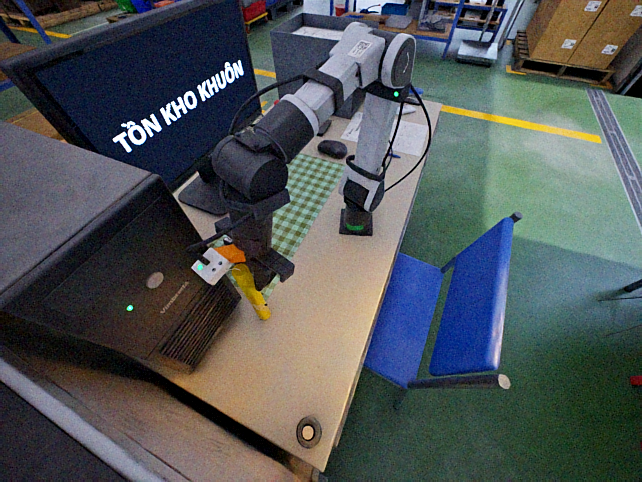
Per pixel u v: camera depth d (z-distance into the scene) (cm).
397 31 326.3
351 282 59.5
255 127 29.1
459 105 257.0
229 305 51.5
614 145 216.4
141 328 32.6
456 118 242.0
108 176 27.9
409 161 86.2
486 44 331.6
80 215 24.5
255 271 40.1
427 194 181.0
